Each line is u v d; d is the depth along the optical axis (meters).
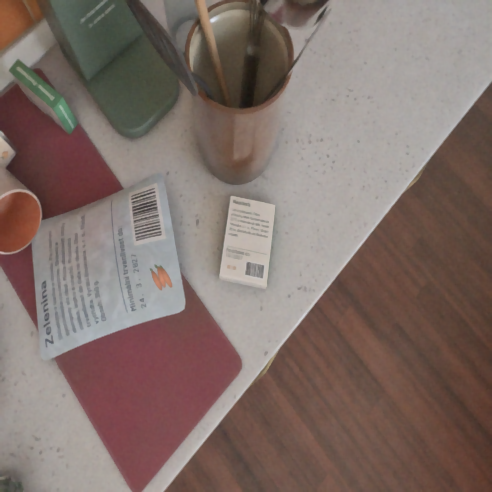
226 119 0.409
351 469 1.247
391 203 0.551
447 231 1.450
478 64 0.610
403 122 0.584
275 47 0.452
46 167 0.559
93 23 0.514
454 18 0.632
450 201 1.480
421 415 1.288
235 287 0.520
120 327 0.473
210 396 0.482
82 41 0.518
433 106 0.591
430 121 0.585
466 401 1.299
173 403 0.479
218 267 0.527
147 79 0.576
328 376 1.319
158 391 0.483
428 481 1.238
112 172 0.562
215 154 0.489
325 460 1.253
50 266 0.492
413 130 0.581
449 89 0.599
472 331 1.358
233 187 0.556
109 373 0.488
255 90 0.548
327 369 1.325
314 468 1.247
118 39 0.565
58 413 0.480
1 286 0.520
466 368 1.326
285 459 1.254
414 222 1.458
